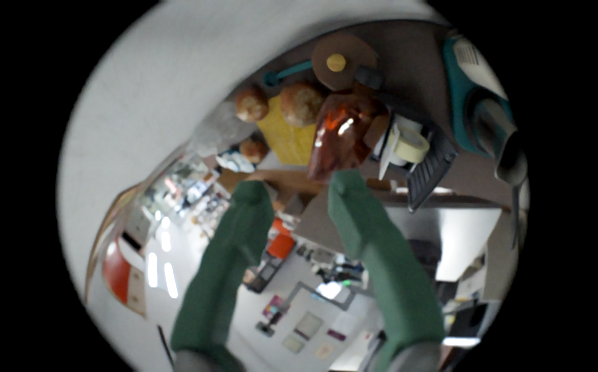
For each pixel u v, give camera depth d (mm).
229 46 90
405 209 316
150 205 1295
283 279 2600
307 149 372
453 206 204
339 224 72
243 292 2649
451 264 284
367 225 52
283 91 226
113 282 387
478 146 79
